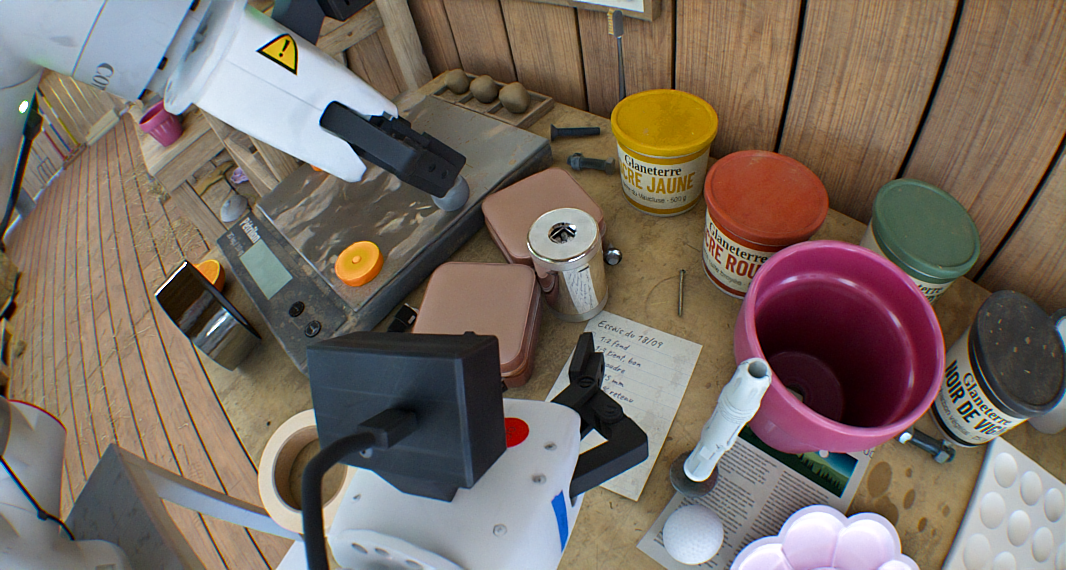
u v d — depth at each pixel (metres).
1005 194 0.297
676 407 0.358
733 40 0.426
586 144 0.588
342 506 0.171
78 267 2.253
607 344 0.406
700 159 0.431
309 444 0.387
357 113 0.222
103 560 0.328
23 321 2.065
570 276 0.368
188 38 0.141
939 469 0.270
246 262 0.502
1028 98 0.230
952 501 0.249
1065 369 0.195
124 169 3.016
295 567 0.854
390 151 0.207
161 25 0.125
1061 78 0.192
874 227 0.333
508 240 0.436
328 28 0.675
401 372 0.141
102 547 0.347
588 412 0.230
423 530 0.152
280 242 0.515
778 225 0.334
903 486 0.272
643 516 0.310
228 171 1.937
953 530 0.235
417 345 0.150
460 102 0.682
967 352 0.254
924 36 0.280
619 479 0.329
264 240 0.522
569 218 0.381
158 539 0.391
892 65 0.321
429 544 0.146
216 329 0.385
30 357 1.803
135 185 2.734
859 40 0.330
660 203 0.471
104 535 0.390
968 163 0.315
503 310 0.386
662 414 0.357
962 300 0.353
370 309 0.435
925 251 0.292
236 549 1.080
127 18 0.113
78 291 2.078
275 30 0.163
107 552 0.346
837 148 0.423
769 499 0.297
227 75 0.153
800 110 0.427
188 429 1.370
